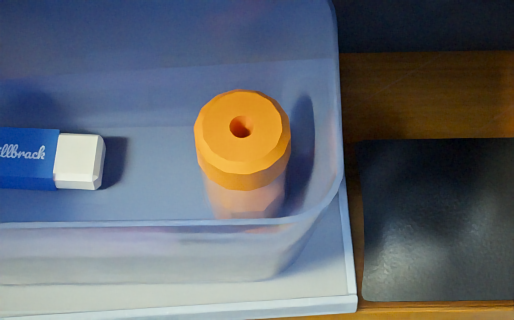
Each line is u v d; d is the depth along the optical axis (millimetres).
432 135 470
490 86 480
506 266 427
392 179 442
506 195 433
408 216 433
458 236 428
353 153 467
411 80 482
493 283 426
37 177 445
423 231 430
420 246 428
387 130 472
